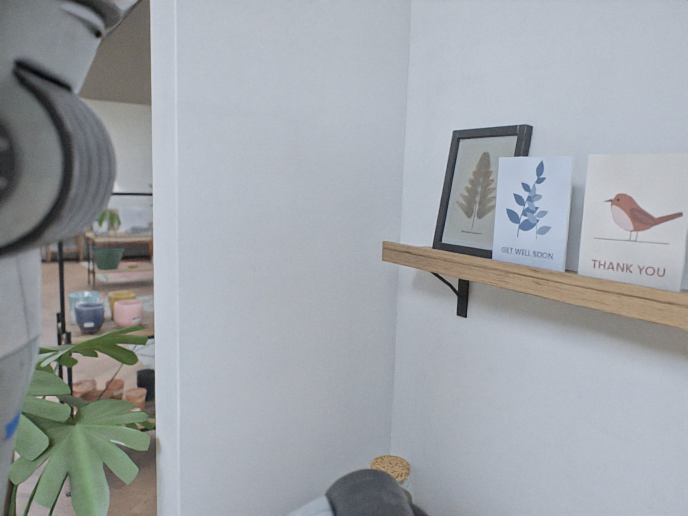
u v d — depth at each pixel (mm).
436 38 953
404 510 420
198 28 807
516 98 816
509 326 847
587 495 747
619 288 581
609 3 690
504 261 737
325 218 967
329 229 974
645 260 585
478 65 876
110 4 348
